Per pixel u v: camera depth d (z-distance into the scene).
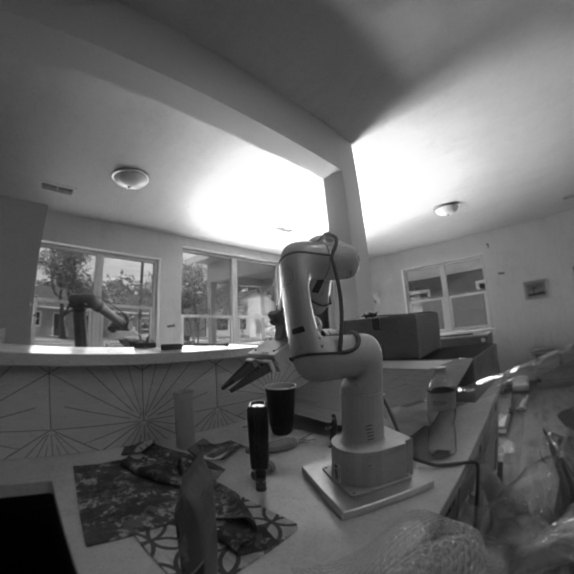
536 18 0.875
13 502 0.343
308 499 0.418
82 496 0.374
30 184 2.204
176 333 3.531
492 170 2.302
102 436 0.597
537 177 2.377
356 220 1.756
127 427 0.647
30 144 1.681
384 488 0.401
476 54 1.153
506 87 1.334
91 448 0.569
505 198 2.915
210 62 1.184
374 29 1.096
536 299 3.476
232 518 0.347
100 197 2.606
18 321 1.637
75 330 2.115
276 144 1.498
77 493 0.379
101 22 0.834
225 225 3.571
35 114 1.420
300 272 0.535
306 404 0.883
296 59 1.282
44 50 0.774
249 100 1.309
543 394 2.623
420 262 5.003
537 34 0.953
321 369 0.460
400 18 1.026
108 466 0.498
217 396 0.853
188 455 0.607
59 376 0.572
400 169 2.347
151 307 3.485
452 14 0.965
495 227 4.018
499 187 2.640
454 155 2.100
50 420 0.528
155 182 2.420
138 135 1.778
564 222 3.296
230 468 0.551
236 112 1.241
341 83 1.438
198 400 0.806
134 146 1.890
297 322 0.496
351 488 0.412
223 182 2.503
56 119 1.502
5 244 1.674
